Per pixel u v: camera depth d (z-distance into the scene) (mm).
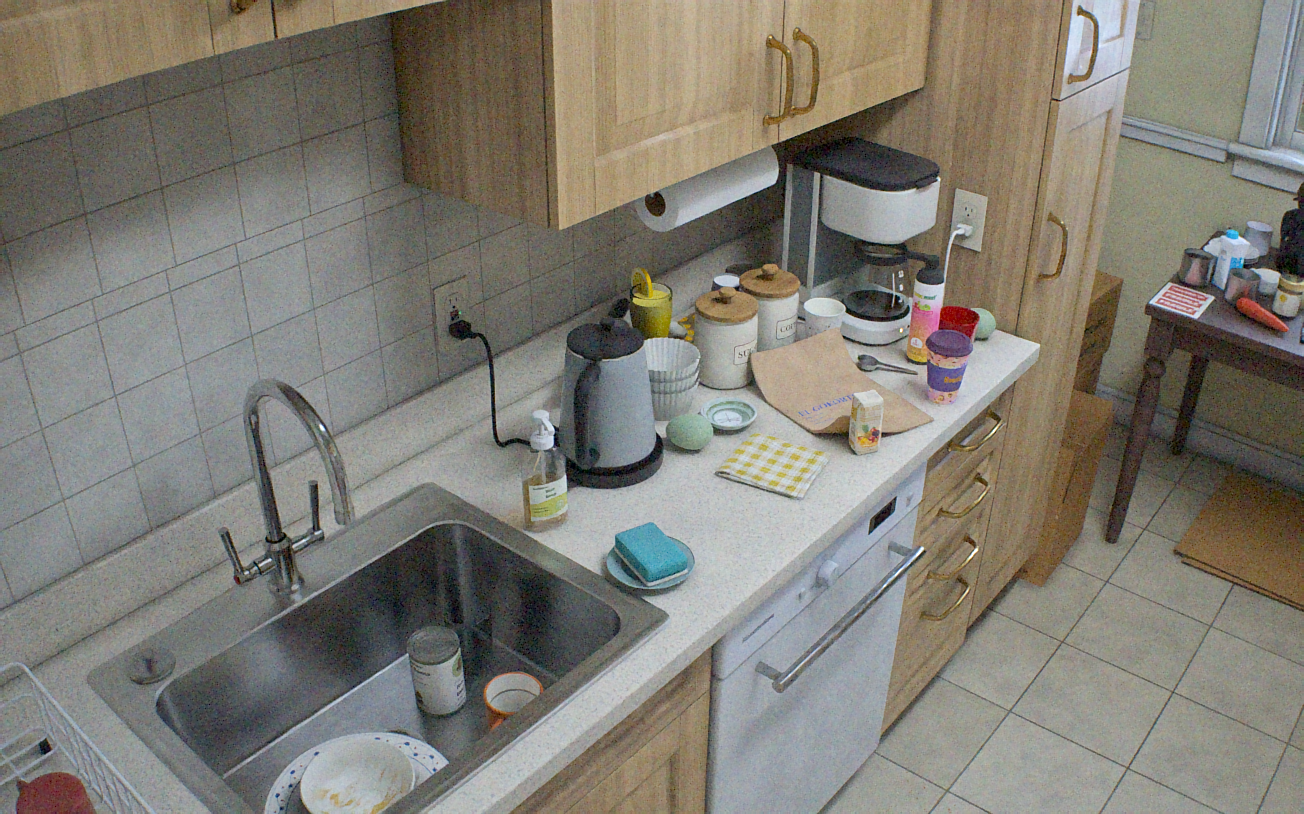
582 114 1466
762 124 1788
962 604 2556
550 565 1641
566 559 1650
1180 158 3265
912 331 2134
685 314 2333
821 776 2185
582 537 1701
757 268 2278
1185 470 3500
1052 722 2594
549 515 1700
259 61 1418
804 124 1882
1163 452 3590
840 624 1833
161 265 1411
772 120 1778
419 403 1848
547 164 1477
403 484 1814
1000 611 2938
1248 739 2516
